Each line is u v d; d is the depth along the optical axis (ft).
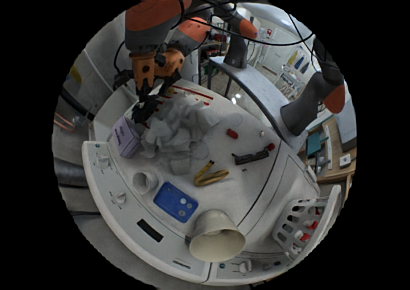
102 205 0.283
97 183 0.380
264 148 0.927
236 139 0.980
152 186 0.657
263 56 7.069
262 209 0.713
